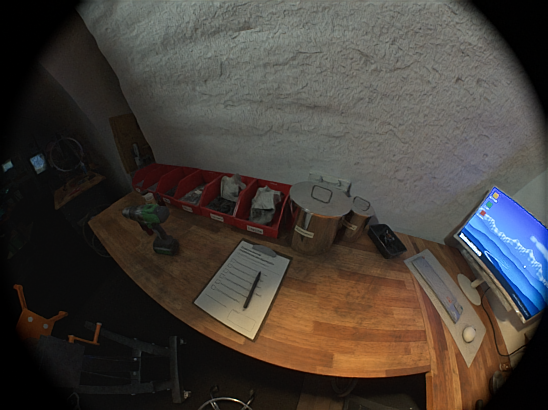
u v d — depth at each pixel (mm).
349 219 535
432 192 480
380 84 280
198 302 346
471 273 377
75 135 1007
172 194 763
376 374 191
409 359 197
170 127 663
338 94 358
